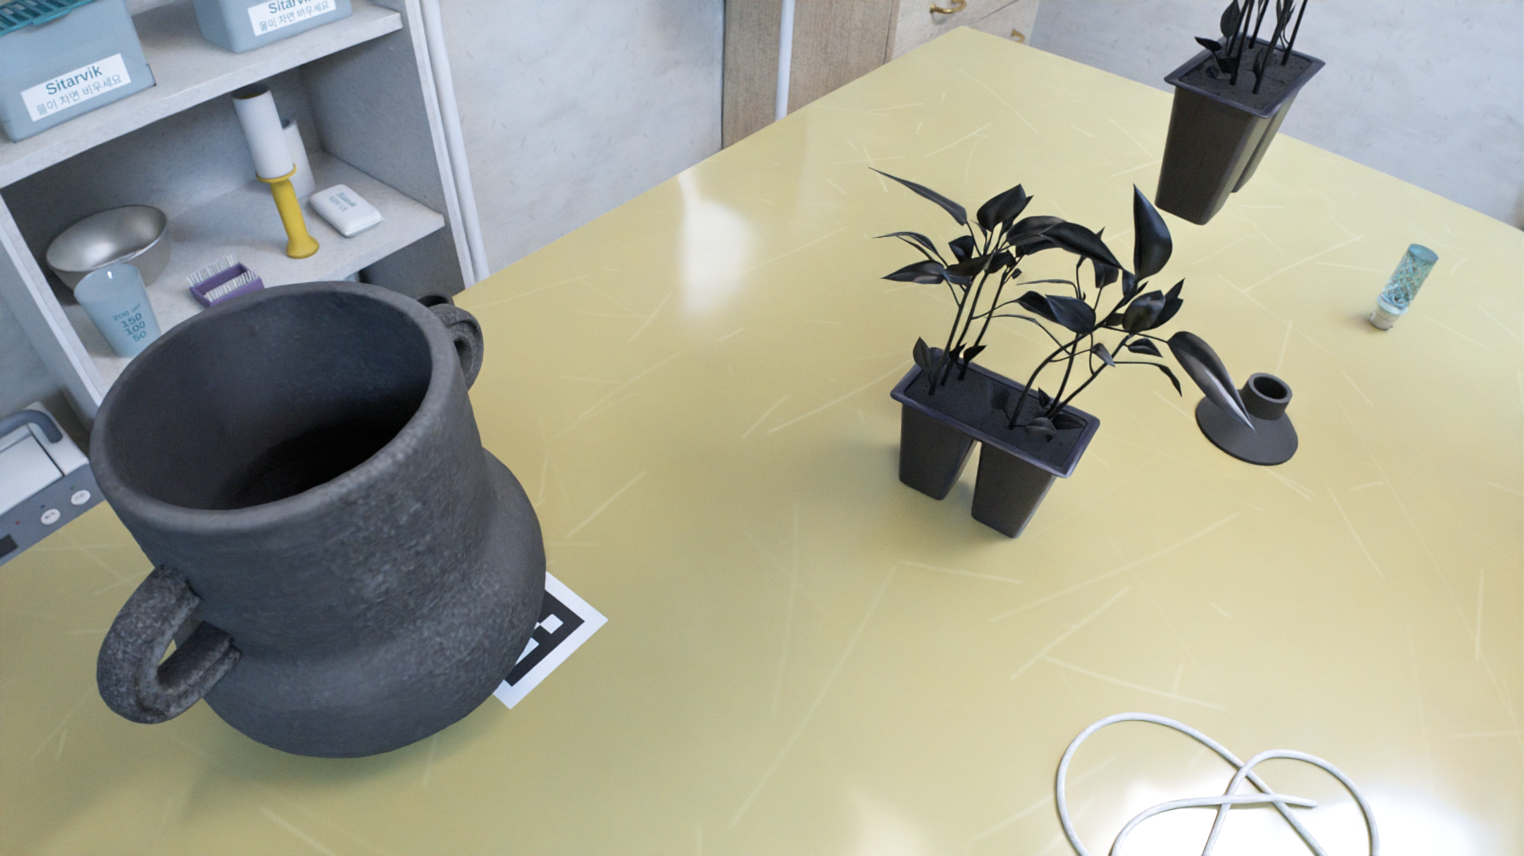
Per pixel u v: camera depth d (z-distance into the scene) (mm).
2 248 729
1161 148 1138
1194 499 684
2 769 474
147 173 1065
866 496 671
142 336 904
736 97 2005
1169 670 571
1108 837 489
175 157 1087
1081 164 1088
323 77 1143
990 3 1968
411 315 450
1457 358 841
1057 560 634
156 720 374
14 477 887
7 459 905
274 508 356
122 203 1056
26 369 1056
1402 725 542
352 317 476
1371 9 2085
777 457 696
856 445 710
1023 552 638
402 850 466
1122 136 1156
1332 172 1129
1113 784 513
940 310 849
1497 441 751
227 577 371
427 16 1062
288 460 551
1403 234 1020
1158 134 1169
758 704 542
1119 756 526
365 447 581
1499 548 657
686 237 922
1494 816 493
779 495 667
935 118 1161
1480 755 525
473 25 1397
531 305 825
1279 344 838
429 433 395
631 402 735
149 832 459
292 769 494
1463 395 797
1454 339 865
